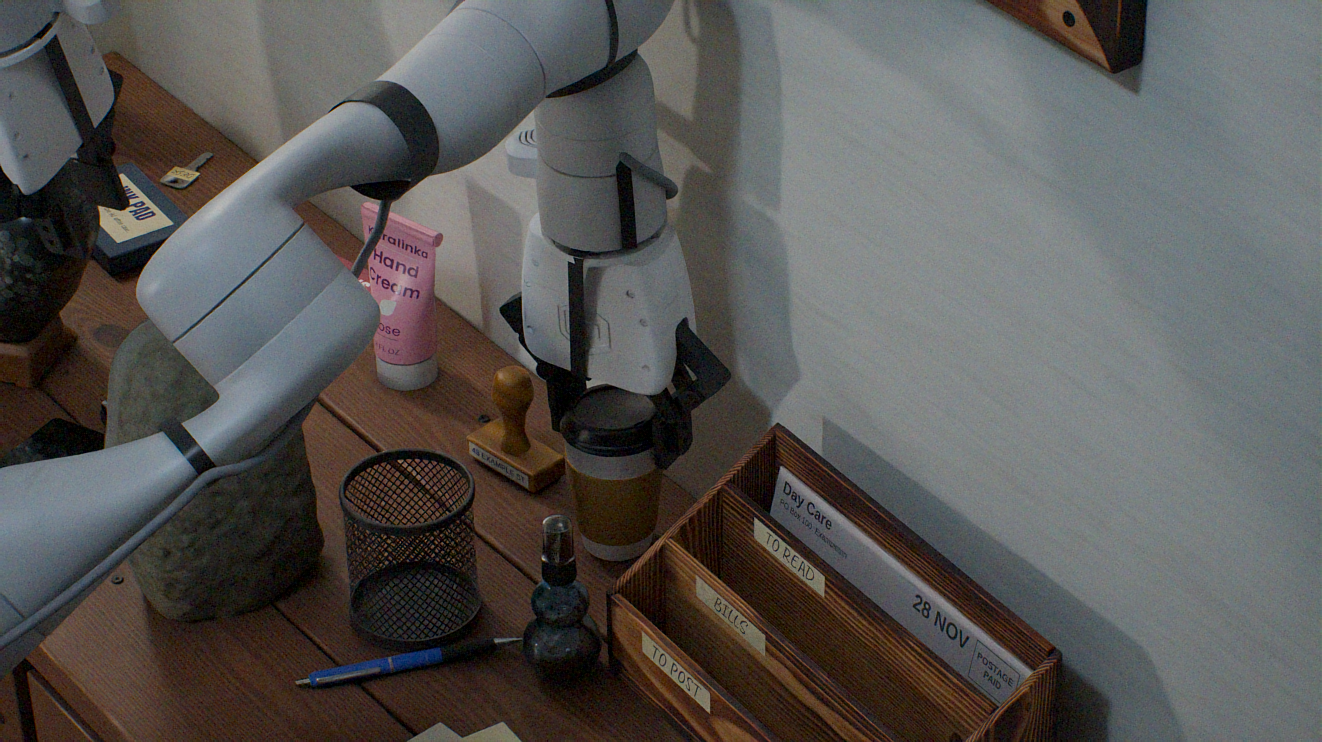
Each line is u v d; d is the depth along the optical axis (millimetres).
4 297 2312
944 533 2060
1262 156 1705
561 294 2107
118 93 2203
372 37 2413
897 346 2028
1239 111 1707
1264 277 1738
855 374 2075
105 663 2143
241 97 2618
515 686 2124
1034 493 1970
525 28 1900
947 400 2007
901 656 1994
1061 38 1768
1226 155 1727
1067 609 1986
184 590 2145
